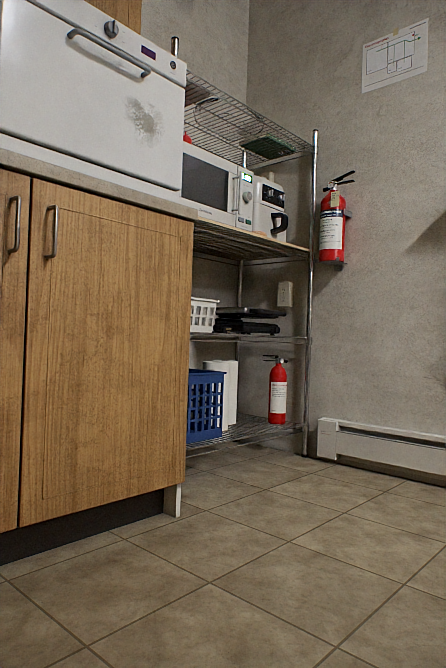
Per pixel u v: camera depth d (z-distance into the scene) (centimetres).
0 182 99.5
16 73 105.0
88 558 113.4
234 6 246.3
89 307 115.7
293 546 123.8
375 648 83.7
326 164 220.7
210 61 233.9
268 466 200.8
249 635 86.1
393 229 198.5
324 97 222.5
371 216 205.1
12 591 97.9
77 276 113.1
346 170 213.8
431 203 188.5
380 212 202.5
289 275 232.5
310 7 229.2
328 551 121.6
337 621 91.3
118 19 154.8
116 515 131.6
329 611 94.6
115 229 120.8
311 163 226.1
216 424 182.9
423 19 192.9
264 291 242.3
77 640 83.0
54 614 90.5
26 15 106.4
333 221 204.8
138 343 126.9
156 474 132.3
